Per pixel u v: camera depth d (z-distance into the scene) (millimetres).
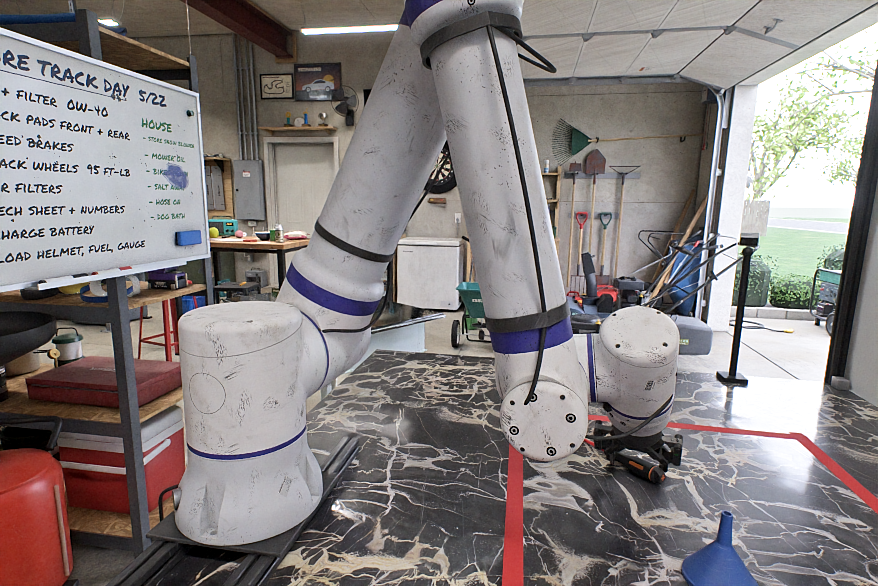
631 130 5749
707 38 3797
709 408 1172
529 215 518
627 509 781
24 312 1583
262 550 627
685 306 5394
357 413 1116
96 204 1481
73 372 1911
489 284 569
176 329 4134
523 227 543
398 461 913
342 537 707
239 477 639
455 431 1035
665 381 666
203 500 639
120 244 1573
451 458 926
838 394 1274
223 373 613
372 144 702
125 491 1874
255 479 646
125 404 1663
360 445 971
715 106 5288
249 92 6490
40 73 1302
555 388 552
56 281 1333
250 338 615
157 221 1723
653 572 650
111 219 1536
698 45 3964
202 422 630
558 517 758
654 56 4265
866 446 1002
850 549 702
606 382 683
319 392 3411
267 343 628
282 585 619
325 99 6309
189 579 628
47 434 2021
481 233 559
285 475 670
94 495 1905
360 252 746
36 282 1309
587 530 729
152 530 663
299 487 681
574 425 550
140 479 1727
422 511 768
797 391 1289
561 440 557
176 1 5392
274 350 636
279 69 6366
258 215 6656
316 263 760
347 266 752
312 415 1103
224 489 640
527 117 552
